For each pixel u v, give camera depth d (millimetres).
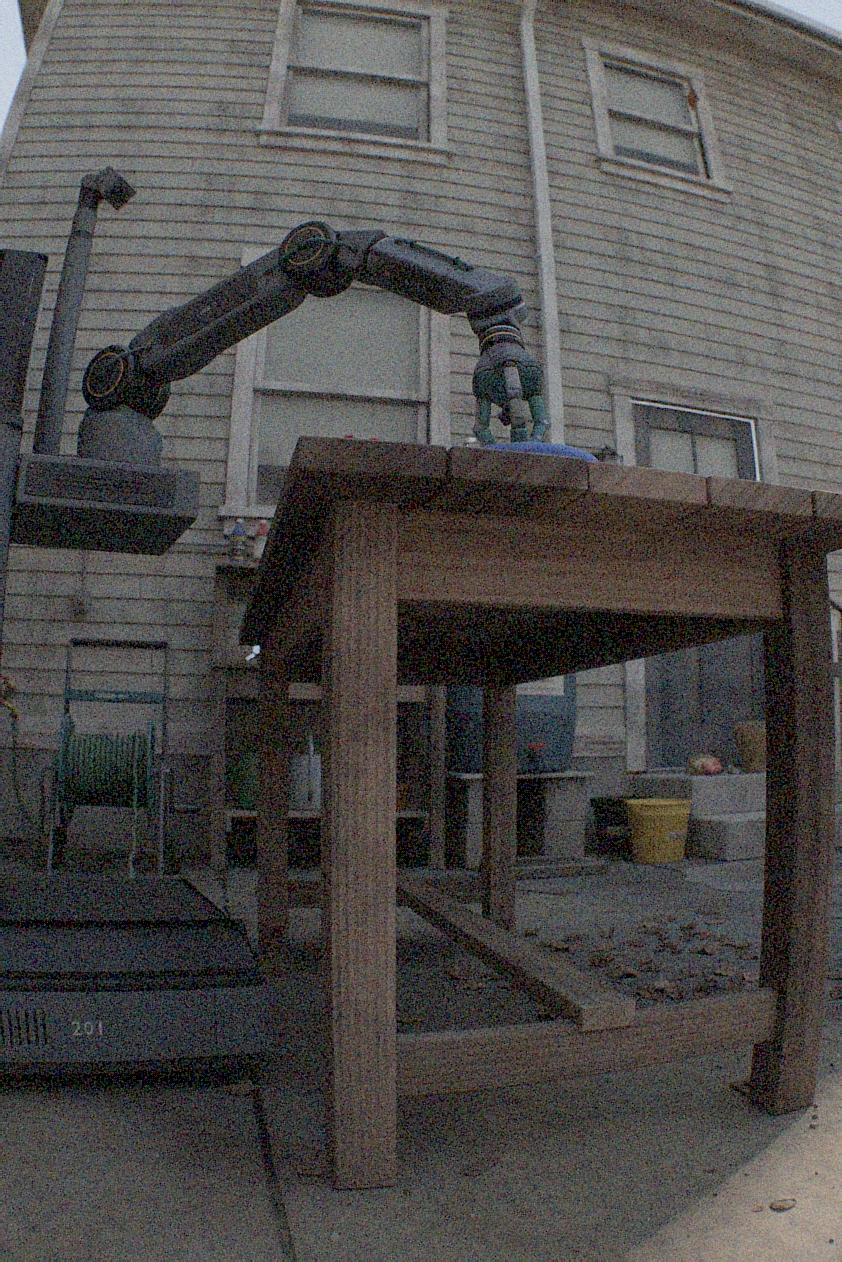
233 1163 882
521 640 2133
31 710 3814
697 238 5085
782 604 1071
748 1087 1070
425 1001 1639
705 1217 725
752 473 4943
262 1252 681
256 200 4411
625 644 1592
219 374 4242
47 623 3890
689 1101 1057
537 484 880
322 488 890
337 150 4543
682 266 5013
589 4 5181
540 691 3700
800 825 1016
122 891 1363
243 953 1174
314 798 3600
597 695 4482
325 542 981
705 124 5256
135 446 1346
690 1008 973
